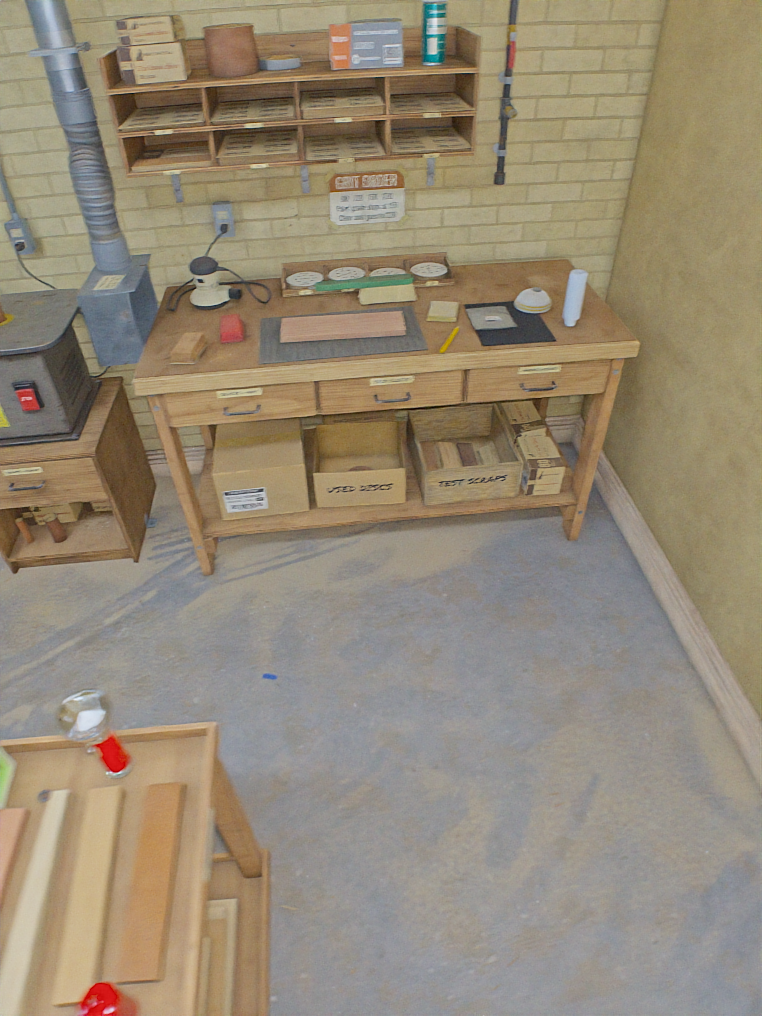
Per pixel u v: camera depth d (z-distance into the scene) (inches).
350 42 66.64
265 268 91.07
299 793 70.78
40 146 77.38
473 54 67.22
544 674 81.18
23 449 83.41
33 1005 32.20
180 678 82.32
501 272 90.10
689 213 74.22
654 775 70.85
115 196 82.38
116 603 91.96
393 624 87.82
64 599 92.77
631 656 82.69
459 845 66.13
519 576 93.55
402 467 93.91
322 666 83.13
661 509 88.22
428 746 74.49
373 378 74.71
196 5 69.56
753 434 66.79
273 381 72.76
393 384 75.55
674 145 75.61
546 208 89.16
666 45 74.50
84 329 94.30
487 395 77.93
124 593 93.34
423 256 90.00
